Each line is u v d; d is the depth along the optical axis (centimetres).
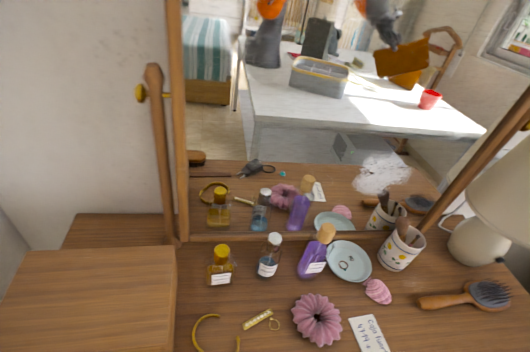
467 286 60.7
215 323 49.0
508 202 51.4
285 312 52.2
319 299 51.9
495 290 59.6
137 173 57.6
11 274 63.3
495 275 65.6
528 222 49.8
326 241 48.7
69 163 53.9
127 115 48.3
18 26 37.2
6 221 61.3
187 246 59.7
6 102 44.2
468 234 62.9
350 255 63.1
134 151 53.7
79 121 48.0
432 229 74.0
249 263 58.8
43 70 41.5
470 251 62.7
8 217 62.3
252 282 55.7
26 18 36.7
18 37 38.1
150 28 39.3
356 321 52.6
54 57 40.5
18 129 47.7
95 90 44.6
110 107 46.9
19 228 65.2
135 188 60.5
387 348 49.7
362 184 51.4
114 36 39.5
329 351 48.2
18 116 46.1
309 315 49.7
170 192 48.1
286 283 56.6
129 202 63.3
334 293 56.5
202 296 52.2
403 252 57.4
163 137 40.1
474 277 64.3
